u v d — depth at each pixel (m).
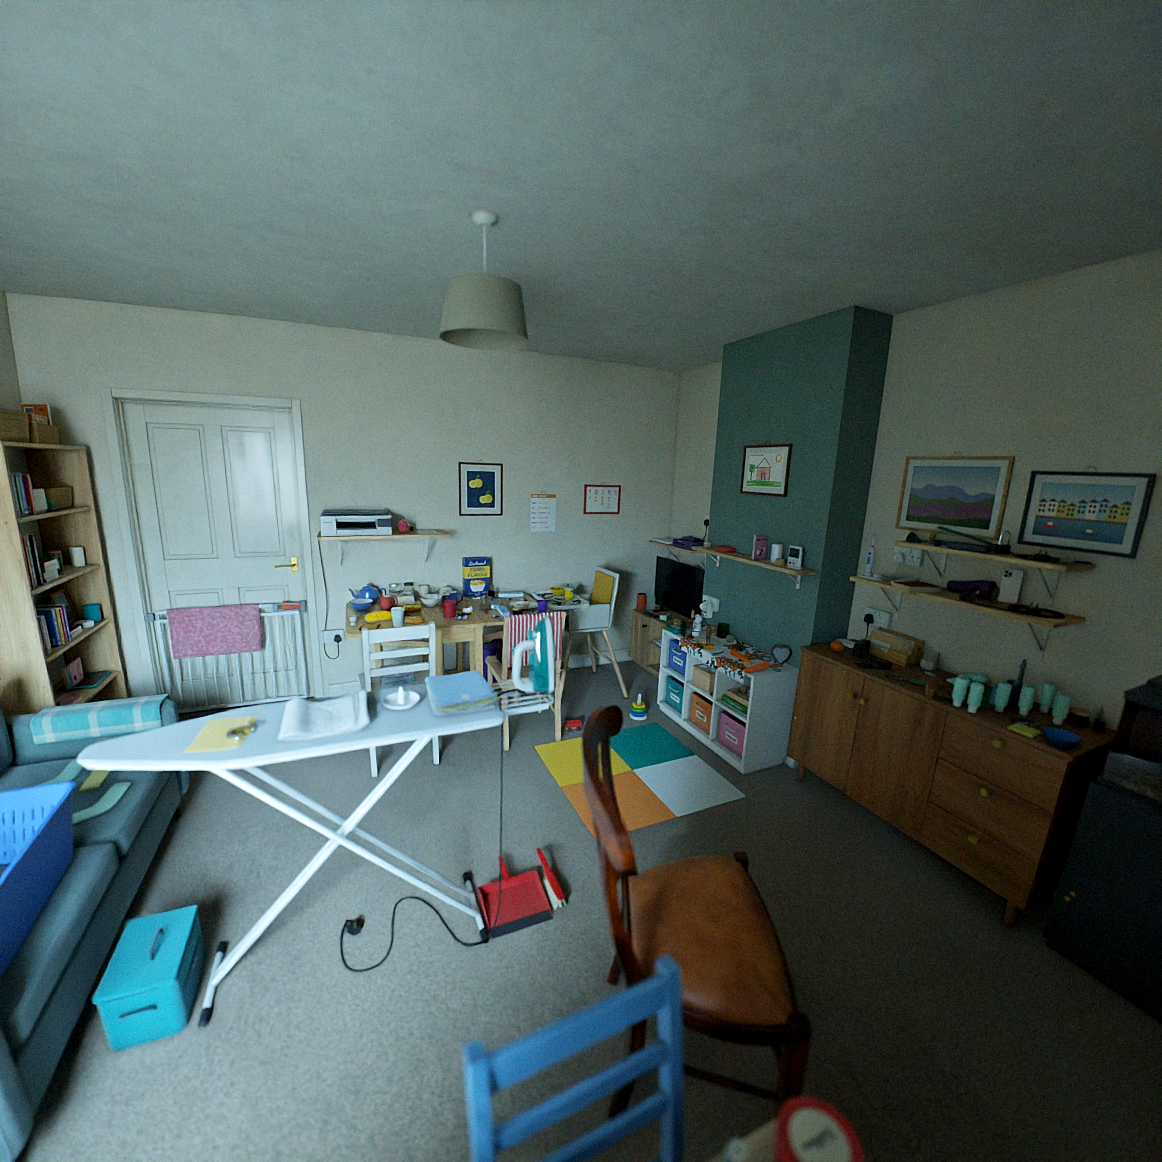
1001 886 1.908
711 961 1.245
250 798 2.567
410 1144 1.243
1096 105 1.071
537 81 1.114
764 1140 0.713
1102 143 1.193
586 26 0.963
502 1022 1.556
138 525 3.069
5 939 1.187
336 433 3.357
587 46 1.012
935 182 1.421
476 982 1.681
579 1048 0.790
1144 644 1.808
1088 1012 1.598
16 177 1.489
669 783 2.836
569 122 1.250
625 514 4.380
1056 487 2.022
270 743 1.436
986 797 1.948
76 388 2.765
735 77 1.078
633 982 1.205
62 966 1.302
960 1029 1.554
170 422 3.042
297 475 3.303
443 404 3.592
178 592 3.255
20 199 1.622
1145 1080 1.392
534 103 1.185
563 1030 0.764
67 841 1.522
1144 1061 1.443
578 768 2.953
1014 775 1.856
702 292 2.416
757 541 3.049
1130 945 1.599
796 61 1.024
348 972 1.692
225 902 1.940
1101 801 1.664
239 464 3.241
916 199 1.516
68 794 1.498
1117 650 1.881
